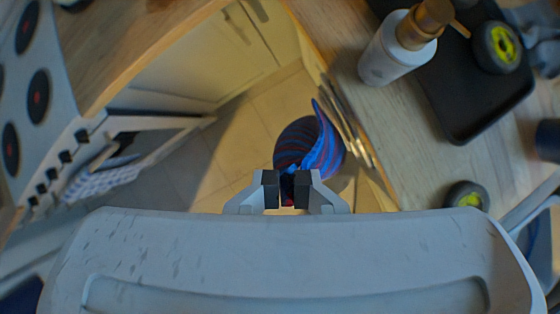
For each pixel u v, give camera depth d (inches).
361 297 2.67
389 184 13.78
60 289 2.41
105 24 15.11
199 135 53.06
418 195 13.50
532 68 10.59
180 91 29.35
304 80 47.85
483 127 11.46
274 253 3.24
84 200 46.73
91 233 3.41
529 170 11.74
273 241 3.41
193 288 2.76
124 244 3.28
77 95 16.45
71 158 22.37
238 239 3.45
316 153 7.97
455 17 11.30
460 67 11.82
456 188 12.54
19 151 18.97
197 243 3.38
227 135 52.04
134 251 3.19
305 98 48.37
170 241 3.39
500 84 11.38
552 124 9.62
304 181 5.20
